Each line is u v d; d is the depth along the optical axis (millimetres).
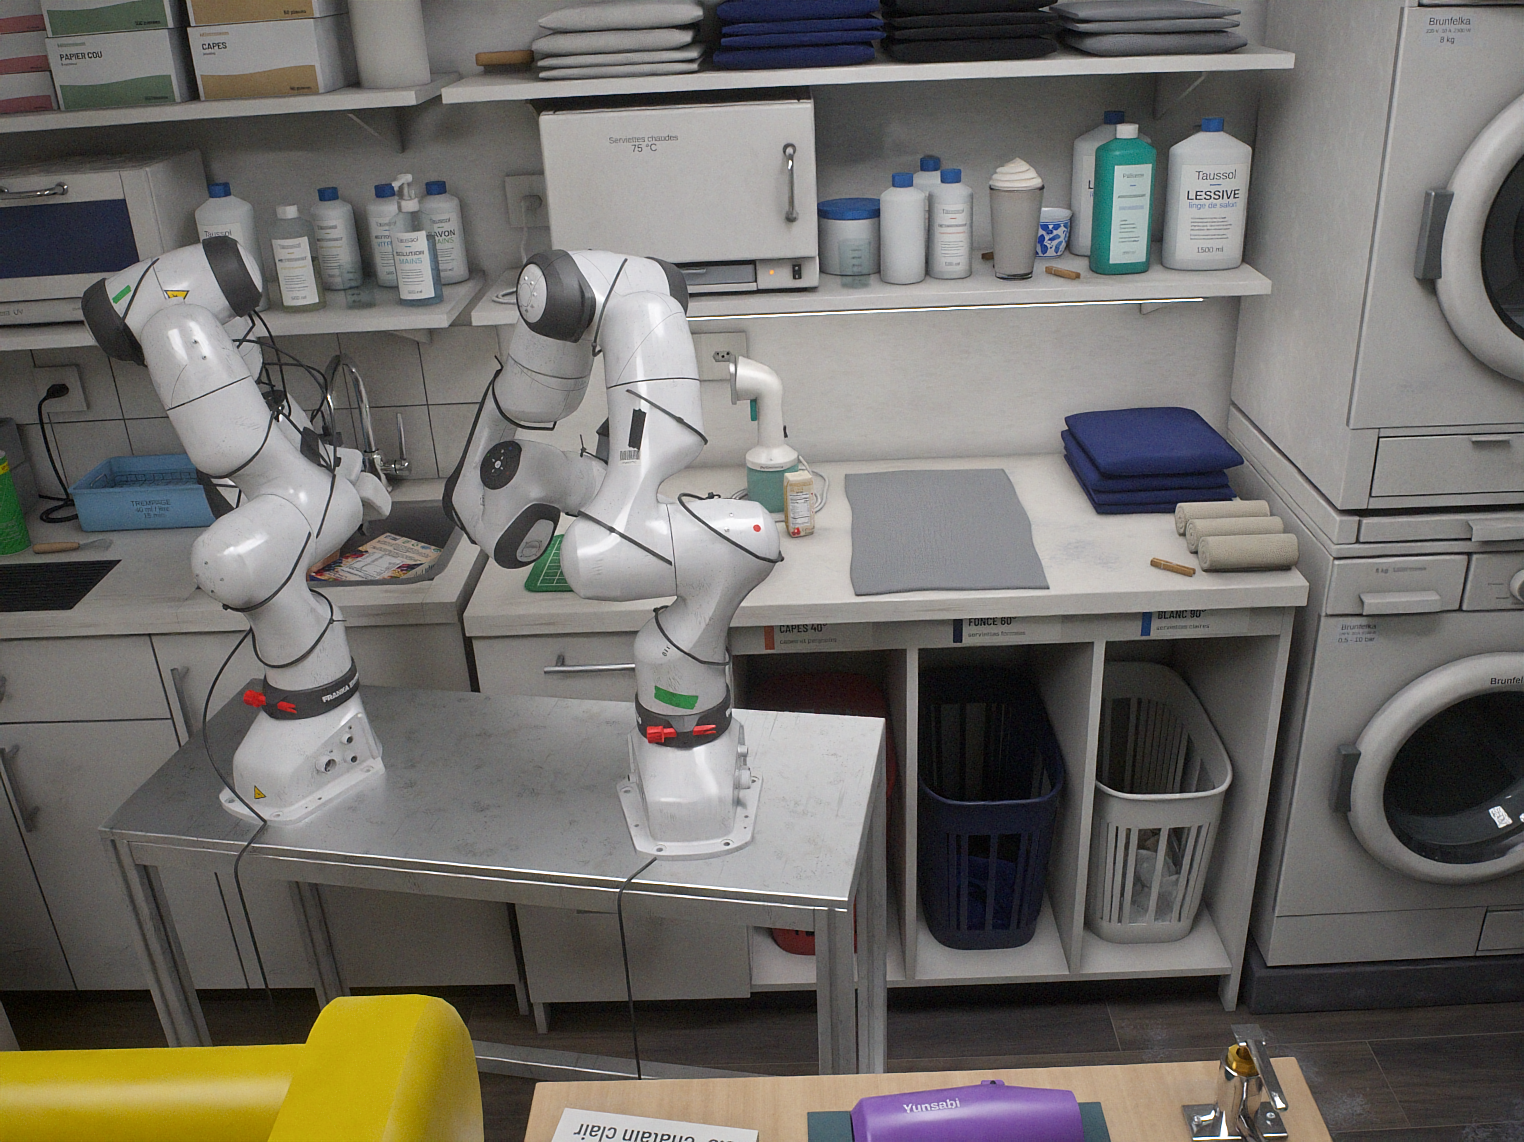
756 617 2047
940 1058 2372
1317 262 2037
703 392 2521
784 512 2358
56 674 2182
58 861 2348
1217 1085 1121
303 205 2374
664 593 1547
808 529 2254
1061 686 2390
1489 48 1712
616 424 1534
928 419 2541
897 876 2532
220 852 1656
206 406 1562
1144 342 2473
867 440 2560
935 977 2408
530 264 1562
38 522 2480
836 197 2364
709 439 2561
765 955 2481
